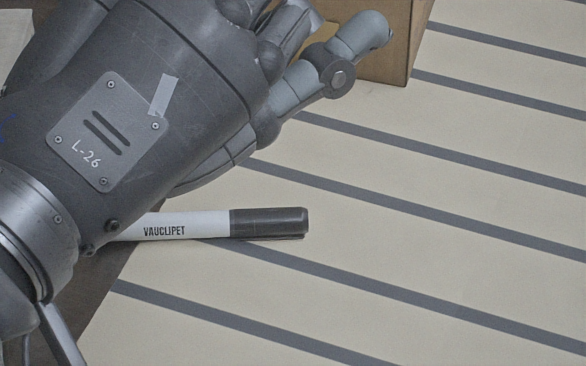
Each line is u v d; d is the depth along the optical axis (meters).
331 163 0.895
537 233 0.855
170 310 0.804
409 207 0.868
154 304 0.807
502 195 0.878
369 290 0.818
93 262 0.831
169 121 0.554
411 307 0.810
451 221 0.860
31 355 0.780
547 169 0.896
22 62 0.558
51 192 0.545
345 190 0.877
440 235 0.851
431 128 0.921
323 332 0.795
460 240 0.849
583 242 0.850
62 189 0.545
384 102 0.939
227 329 0.795
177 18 0.554
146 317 0.800
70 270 0.546
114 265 0.830
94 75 0.549
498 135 0.918
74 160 0.544
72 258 0.549
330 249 0.841
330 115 0.928
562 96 0.947
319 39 0.937
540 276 0.829
